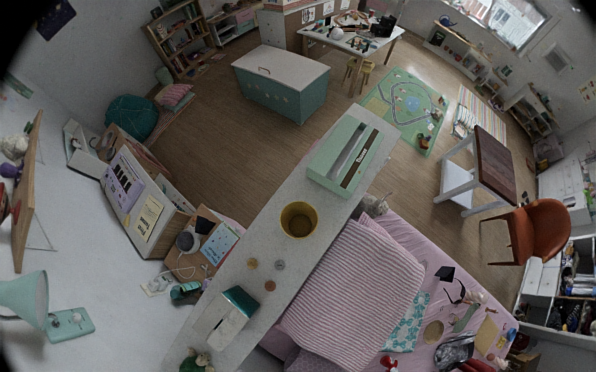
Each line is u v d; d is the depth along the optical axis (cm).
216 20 137.8
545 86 112.7
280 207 39.3
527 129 185.7
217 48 187.4
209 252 76.5
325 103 165.6
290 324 53.4
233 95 164.4
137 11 66.0
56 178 33.8
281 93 127.4
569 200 99.6
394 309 52.5
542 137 164.7
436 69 201.1
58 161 38.5
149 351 31.4
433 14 164.8
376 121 45.7
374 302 54.9
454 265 82.7
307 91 122.5
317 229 38.7
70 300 19.1
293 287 36.0
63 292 18.2
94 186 63.4
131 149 85.4
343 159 39.1
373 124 45.3
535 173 177.6
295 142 153.9
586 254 65.6
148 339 34.7
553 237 84.4
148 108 138.3
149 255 66.5
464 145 120.3
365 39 116.8
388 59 178.9
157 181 114.6
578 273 70.9
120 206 62.4
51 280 16.0
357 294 55.4
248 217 138.5
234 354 31.9
